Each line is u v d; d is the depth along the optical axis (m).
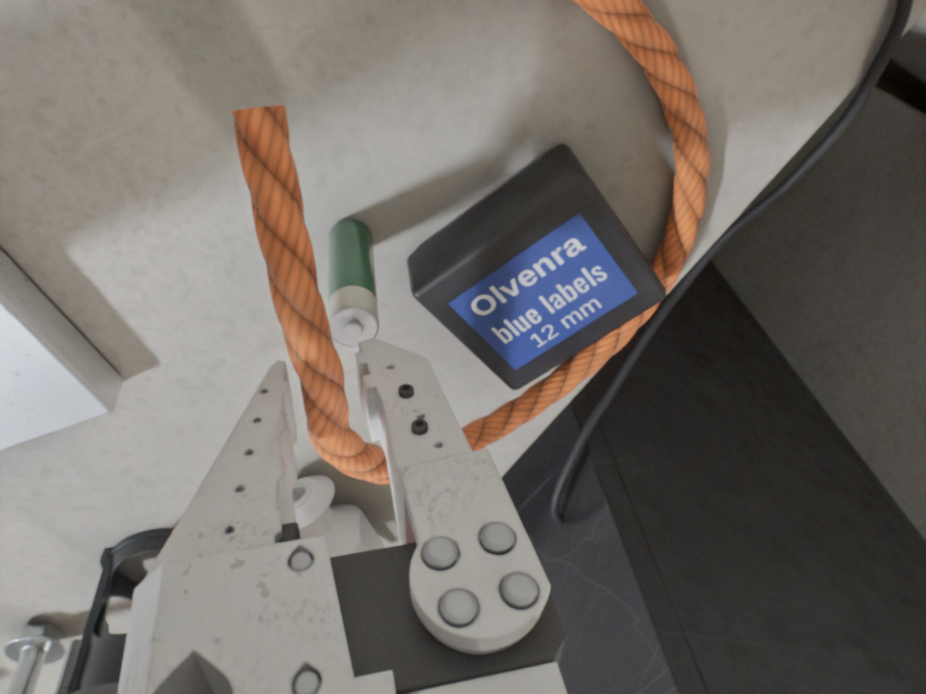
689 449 0.369
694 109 0.204
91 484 0.287
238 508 0.130
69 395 0.233
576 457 0.294
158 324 0.240
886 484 0.529
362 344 0.173
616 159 0.223
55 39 0.179
